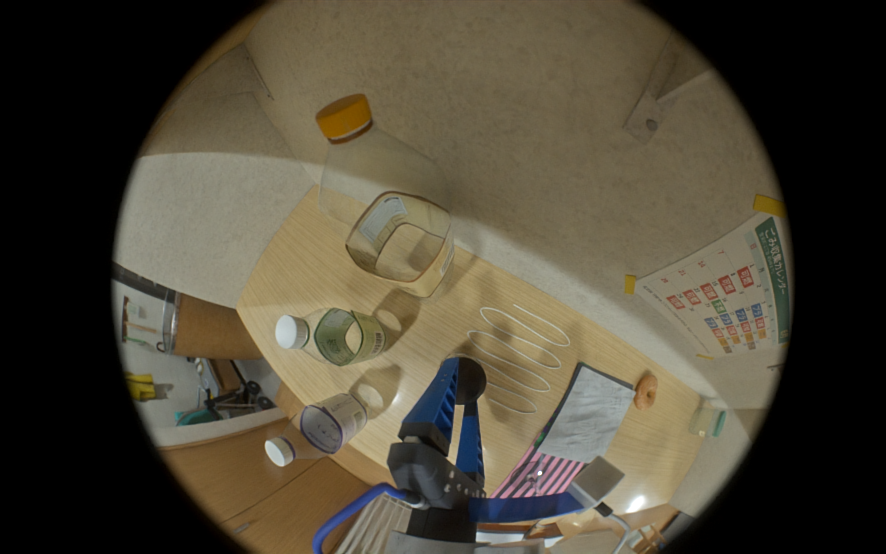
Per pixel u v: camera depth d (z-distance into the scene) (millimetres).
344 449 923
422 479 75
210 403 432
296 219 414
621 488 182
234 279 321
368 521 467
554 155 121
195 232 167
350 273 363
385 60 87
